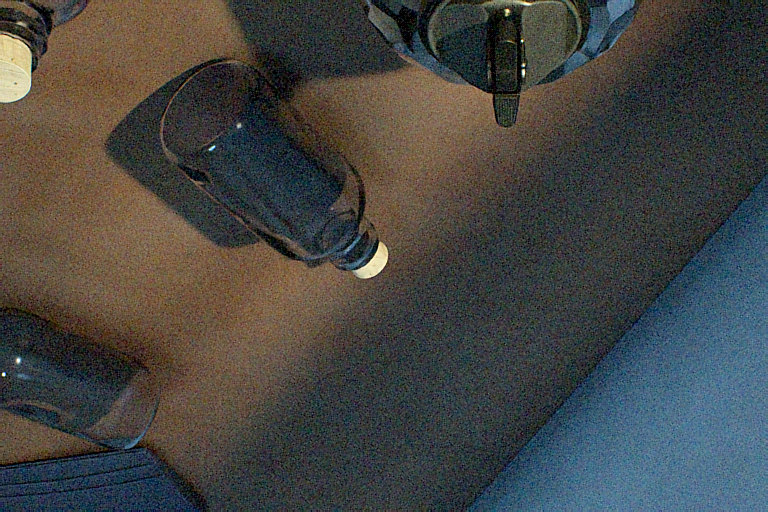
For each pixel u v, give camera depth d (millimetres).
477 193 575
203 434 733
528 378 685
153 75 524
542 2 390
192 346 667
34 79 526
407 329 653
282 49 512
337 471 762
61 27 505
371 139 550
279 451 745
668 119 539
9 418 723
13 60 367
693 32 502
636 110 535
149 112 540
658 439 640
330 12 498
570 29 403
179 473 766
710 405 603
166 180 572
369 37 507
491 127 544
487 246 603
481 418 716
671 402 635
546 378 685
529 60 405
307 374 685
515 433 727
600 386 705
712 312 616
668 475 625
